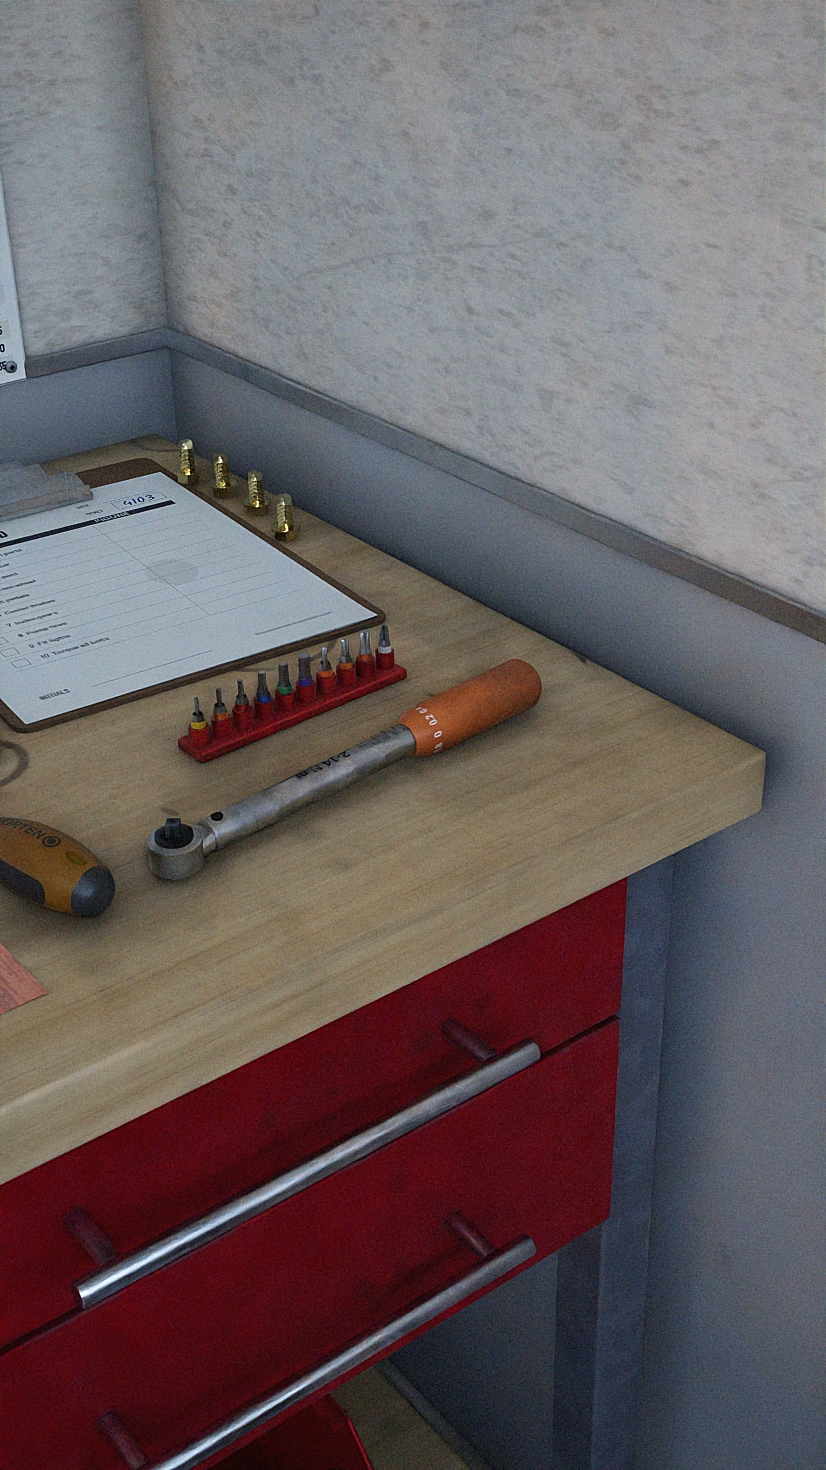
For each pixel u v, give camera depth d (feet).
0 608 3.409
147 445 4.189
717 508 2.917
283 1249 2.742
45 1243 2.421
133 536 3.697
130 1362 2.625
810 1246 3.346
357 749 2.806
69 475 3.898
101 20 3.801
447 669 3.178
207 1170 2.564
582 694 3.088
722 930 3.252
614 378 3.014
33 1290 2.442
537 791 2.814
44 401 4.065
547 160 2.974
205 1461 2.830
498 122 3.040
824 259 2.576
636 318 2.925
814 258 2.590
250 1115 2.575
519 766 2.882
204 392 4.145
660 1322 3.858
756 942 3.186
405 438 3.541
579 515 3.185
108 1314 2.554
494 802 2.788
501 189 3.090
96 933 2.508
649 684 3.193
